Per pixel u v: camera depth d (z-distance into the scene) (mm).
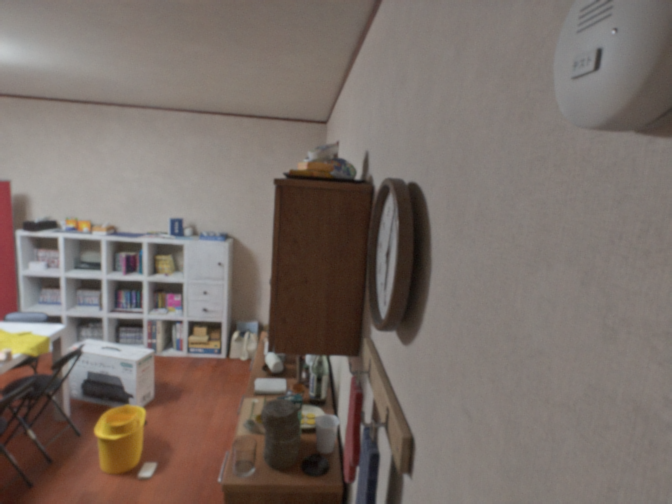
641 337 252
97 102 4006
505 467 401
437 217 642
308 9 1435
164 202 4226
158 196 4211
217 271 4084
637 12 211
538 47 385
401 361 808
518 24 424
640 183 260
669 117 237
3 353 2457
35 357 3013
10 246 3794
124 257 3999
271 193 4299
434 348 622
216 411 3281
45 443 2770
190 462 2690
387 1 1179
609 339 278
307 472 1414
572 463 307
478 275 485
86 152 4083
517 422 385
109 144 4088
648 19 208
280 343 1286
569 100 262
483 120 495
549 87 363
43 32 1917
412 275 764
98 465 2604
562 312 329
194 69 2419
